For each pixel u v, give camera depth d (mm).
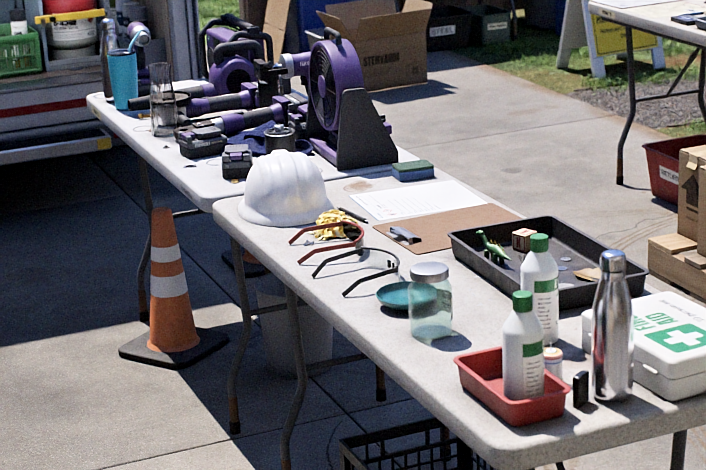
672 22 5500
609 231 5591
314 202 3507
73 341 4826
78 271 5452
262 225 3497
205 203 3747
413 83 7943
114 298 5174
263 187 3491
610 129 6940
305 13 8384
